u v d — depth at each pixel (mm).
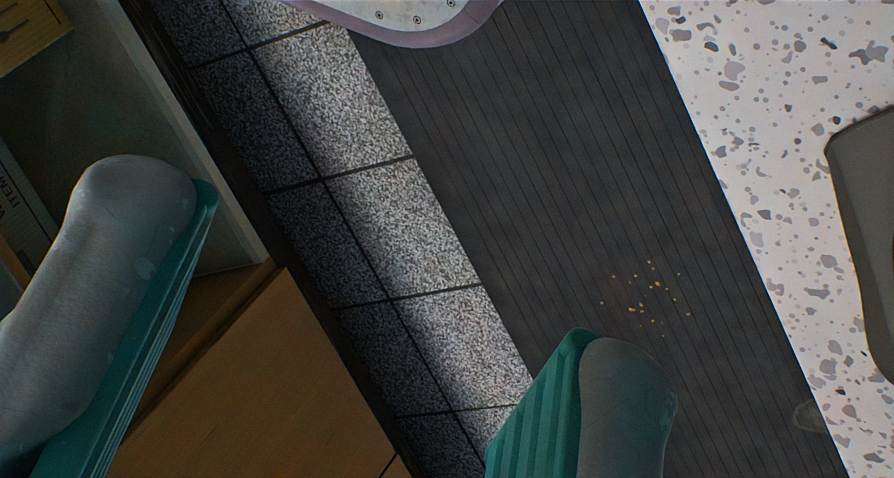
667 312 1728
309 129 1828
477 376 1951
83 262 126
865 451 527
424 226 1834
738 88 464
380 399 2066
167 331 143
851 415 520
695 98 473
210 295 1822
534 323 1840
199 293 1850
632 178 1637
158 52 1825
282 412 1793
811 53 445
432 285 1890
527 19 1578
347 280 1960
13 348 118
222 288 1824
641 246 1687
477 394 1972
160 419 1630
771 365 1701
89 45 1750
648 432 137
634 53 1540
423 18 1312
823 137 460
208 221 138
